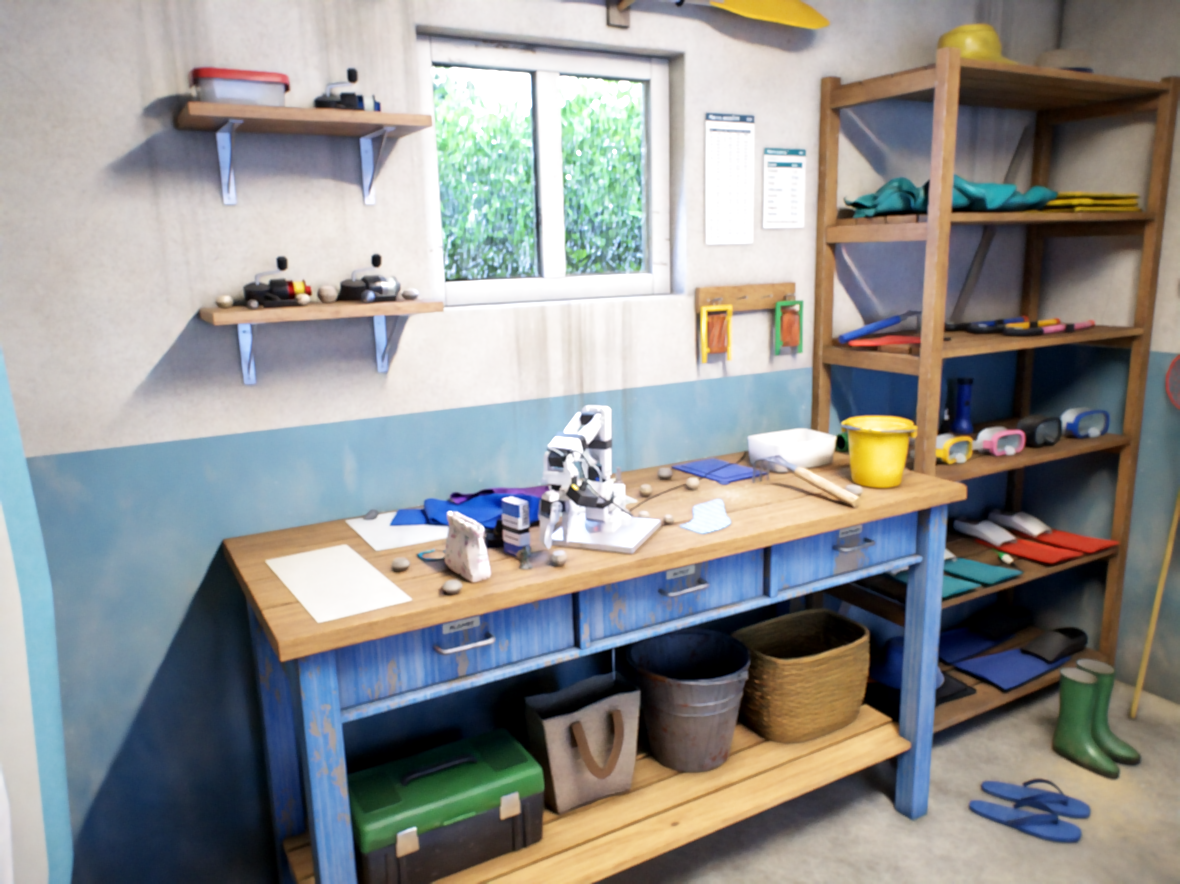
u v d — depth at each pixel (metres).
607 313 2.241
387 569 1.662
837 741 2.297
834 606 2.853
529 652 1.670
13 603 1.433
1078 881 2.082
